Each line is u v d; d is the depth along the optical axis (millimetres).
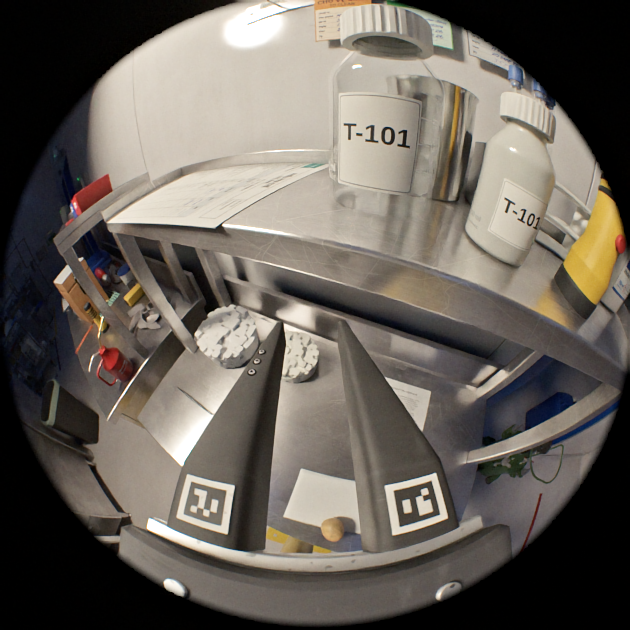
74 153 463
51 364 1192
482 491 706
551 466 556
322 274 112
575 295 60
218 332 468
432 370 446
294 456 350
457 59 73
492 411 1089
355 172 95
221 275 532
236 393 65
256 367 78
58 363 1237
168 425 369
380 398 63
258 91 207
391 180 91
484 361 358
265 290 515
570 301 65
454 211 135
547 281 80
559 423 110
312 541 223
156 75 158
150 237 169
